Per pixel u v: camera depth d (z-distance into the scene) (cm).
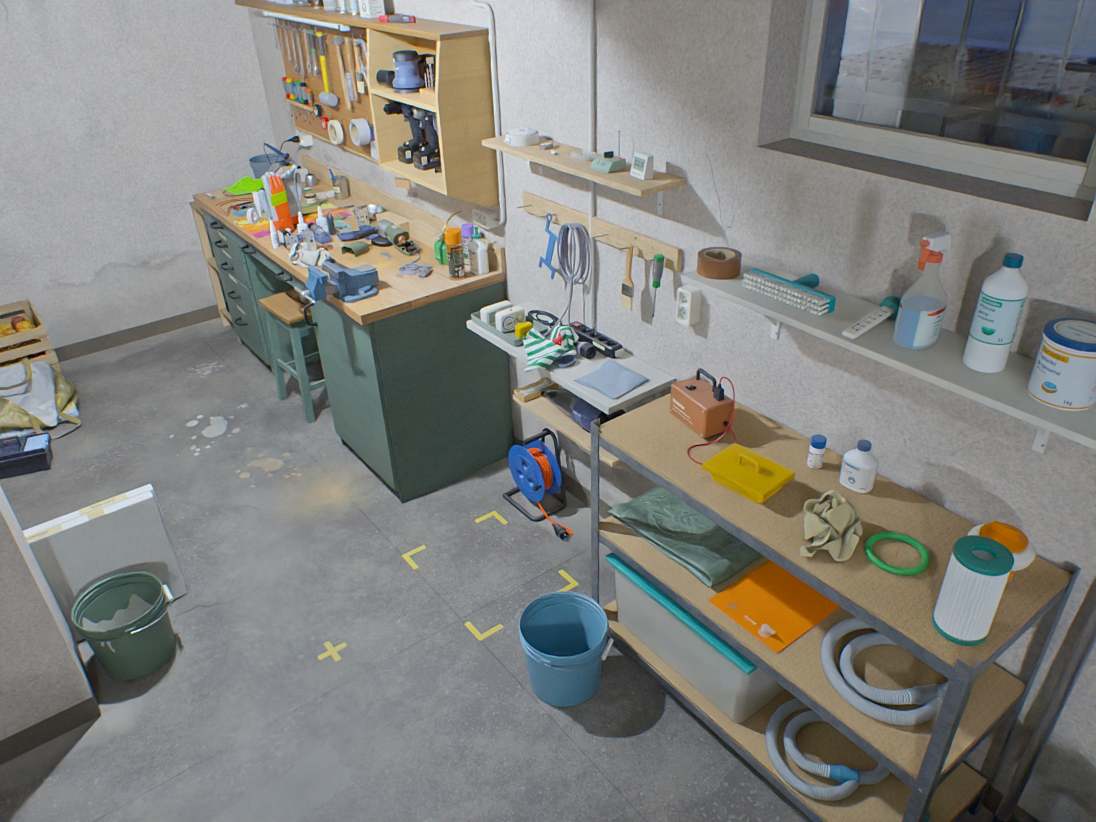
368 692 263.3
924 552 183.8
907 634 166.2
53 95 415.6
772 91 204.0
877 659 205.5
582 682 250.4
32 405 417.1
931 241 163.9
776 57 199.9
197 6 438.2
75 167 434.3
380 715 255.6
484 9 280.7
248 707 259.8
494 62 284.5
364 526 334.7
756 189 213.7
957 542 158.9
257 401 424.0
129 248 466.6
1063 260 159.7
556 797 230.2
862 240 193.7
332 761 242.1
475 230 319.4
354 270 310.1
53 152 425.6
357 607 295.7
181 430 402.2
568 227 276.2
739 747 230.2
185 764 243.0
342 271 299.4
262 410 416.1
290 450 384.1
